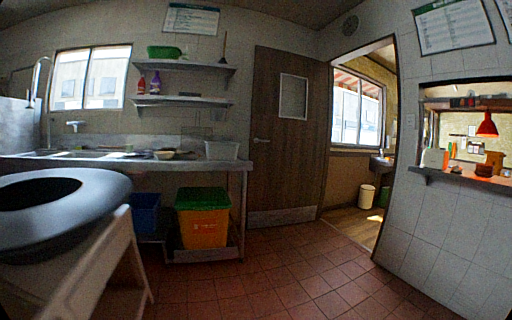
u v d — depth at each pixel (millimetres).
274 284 1061
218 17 1563
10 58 622
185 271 1104
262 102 1713
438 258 695
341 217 2182
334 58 1760
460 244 574
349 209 2448
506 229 300
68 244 269
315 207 2068
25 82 836
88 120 1268
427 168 810
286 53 1717
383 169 2365
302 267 1245
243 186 1206
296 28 1891
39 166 645
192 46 1538
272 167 1830
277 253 1442
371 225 1892
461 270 509
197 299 863
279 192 1892
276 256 1398
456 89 2267
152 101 1479
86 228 269
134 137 1458
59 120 1127
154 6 1312
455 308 429
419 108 938
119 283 661
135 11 1250
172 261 1118
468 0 351
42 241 158
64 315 148
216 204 1203
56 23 874
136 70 1385
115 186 523
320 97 1899
